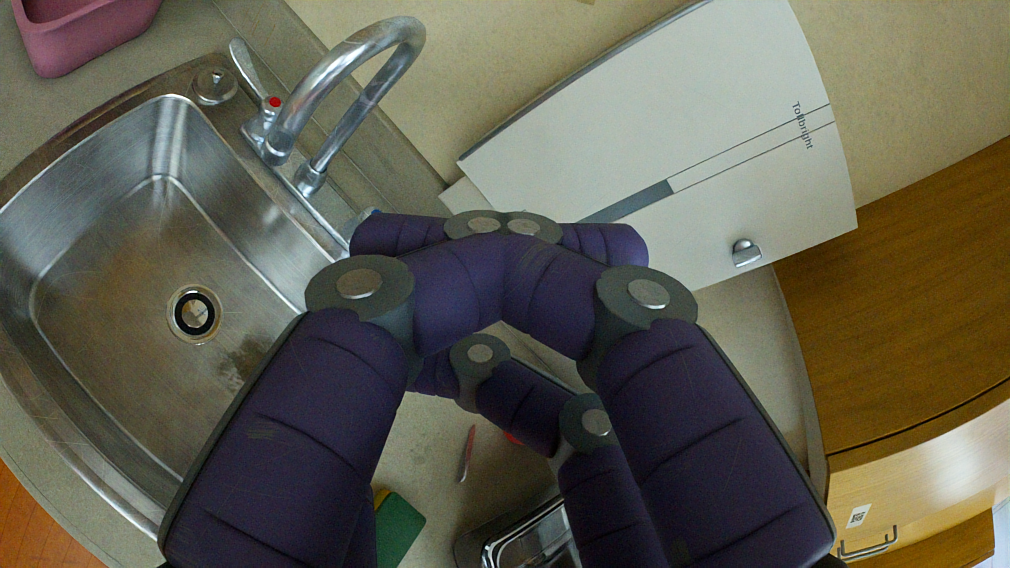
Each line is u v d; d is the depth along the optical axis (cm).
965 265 18.3
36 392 12.4
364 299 6.0
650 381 5.2
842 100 28.1
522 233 8.3
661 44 25.2
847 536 32.3
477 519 47.4
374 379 5.1
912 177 28.5
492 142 36.0
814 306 32.5
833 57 25.6
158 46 28.9
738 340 56.4
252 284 49.8
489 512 49.4
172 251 40.3
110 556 12.6
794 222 31.0
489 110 43.8
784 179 28.7
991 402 10.5
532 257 7.6
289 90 46.2
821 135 24.6
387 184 53.9
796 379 58.1
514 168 37.4
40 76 13.2
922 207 26.2
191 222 43.7
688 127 29.2
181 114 33.8
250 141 38.4
